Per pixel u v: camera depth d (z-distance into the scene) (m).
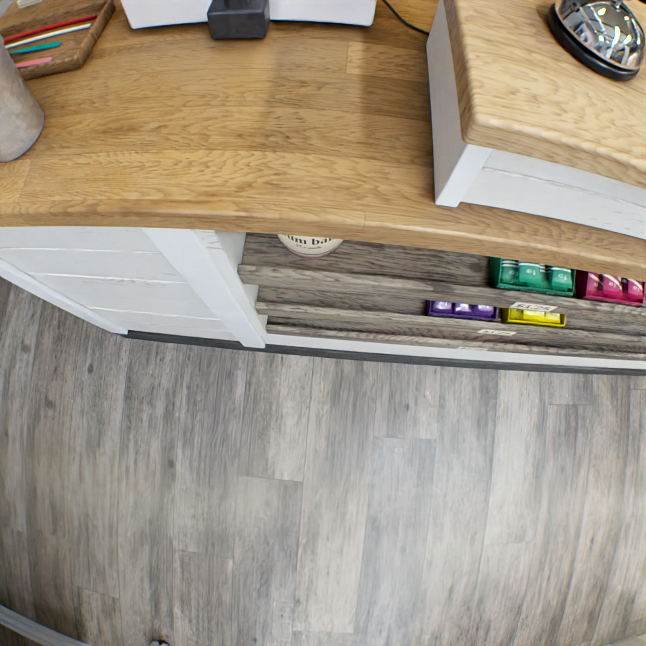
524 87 0.227
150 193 0.363
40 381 1.207
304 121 0.384
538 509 1.182
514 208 0.366
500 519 1.174
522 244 0.367
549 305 0.598
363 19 0.394
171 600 1.081
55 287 0.733
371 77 0.400
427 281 0.584
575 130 0.222
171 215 0.367
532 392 1.262
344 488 1.185
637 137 0.226
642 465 1.215
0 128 0.315
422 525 1.167
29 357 1.221
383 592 1.117
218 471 1.181
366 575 1.128
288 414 1.225
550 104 0.225
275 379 1.244
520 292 0.587
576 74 0.235
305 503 1.172
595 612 1.091
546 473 1.207
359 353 1.158
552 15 0.235
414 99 0.395
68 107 0.385
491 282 0.607
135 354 1.242
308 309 0.765
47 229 0.455
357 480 1.191
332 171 0.373
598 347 0.990
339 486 1.186
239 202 0.363
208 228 0.392
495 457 1.216
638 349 0.994
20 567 1.056
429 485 1.194
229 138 0.377
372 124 0.386
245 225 0.382
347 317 0.779
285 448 1.204
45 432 1.173
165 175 0.367
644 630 1.057
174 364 1.241
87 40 0.387
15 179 0.364
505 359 1.123
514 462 1.213
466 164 0.302
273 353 1.260
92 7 0.408
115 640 1.027
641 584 1.110
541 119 0.222
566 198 0.332
